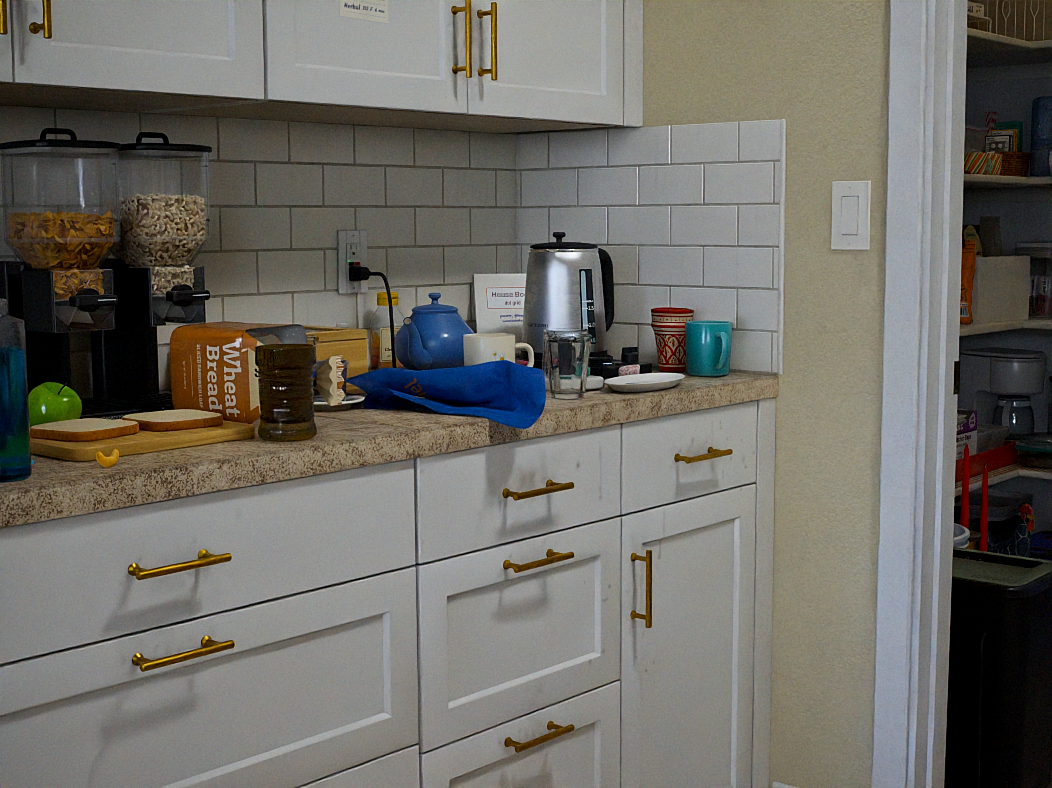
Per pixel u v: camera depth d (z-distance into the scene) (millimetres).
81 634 1628
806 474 2634
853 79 2498
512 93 2526
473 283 2935
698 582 2538
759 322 2661
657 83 2771
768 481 2663
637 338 2852
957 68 2437
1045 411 4422
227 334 2003
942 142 2439
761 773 2724
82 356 2301
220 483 1745
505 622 2169
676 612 2495
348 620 1927
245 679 1816
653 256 2806
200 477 1723
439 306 2561
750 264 2662
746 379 2585
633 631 2394
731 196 2675
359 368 2449
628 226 2839
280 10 2142
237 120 2488
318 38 2209
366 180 2716
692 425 2474
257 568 1808
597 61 2702
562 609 2266
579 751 2325
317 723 1911
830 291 2567
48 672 1601
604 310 2708
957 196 2471
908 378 2465
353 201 2696
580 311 2647
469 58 2390
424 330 2530
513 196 3018
